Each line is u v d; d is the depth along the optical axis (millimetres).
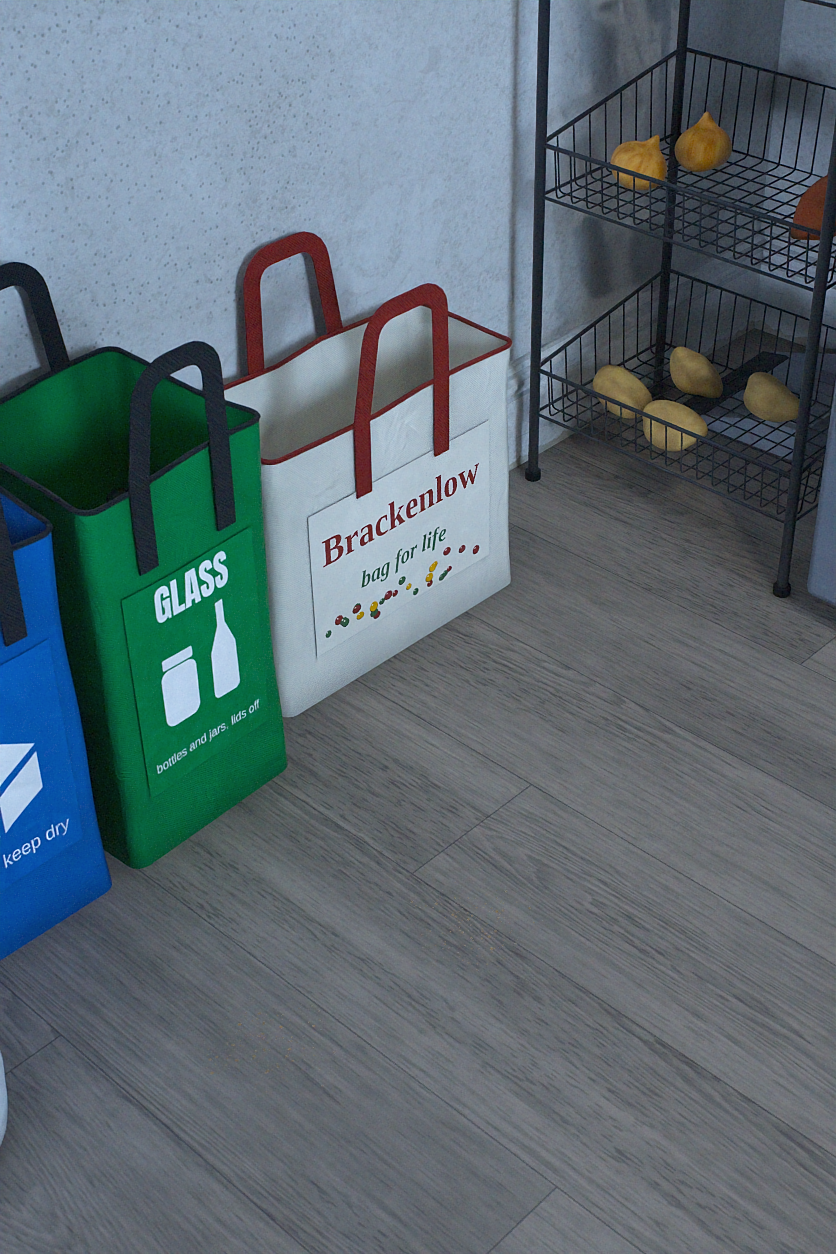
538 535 2284
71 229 1736
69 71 1662
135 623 1652
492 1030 1626
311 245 1958
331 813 1866
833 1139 1524
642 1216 1466
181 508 1639
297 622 1933
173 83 1755
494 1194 1485
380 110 1981
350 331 2041
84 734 1744
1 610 1521
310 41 1864
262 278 1952
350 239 2030
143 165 1769
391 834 1838
